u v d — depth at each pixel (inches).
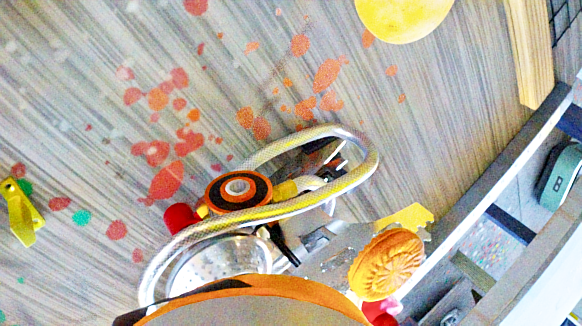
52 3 7.73
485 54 15.63
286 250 10.55
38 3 7.57
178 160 11.02
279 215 9.79
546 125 19.41
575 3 18.01
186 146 10.89
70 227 10.24
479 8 14.27
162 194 11.17
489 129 18.21
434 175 17.46
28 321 10.71
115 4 8.44
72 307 11.33
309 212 10.99
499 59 16.28
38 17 7.70
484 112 17.37
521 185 102.09
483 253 108.45
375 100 13.66
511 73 17.22
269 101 11.63
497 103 17.63
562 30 18.24
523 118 19.57
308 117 12.49
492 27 15.13
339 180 10.54
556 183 100.20
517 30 15.26
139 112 9.88
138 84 9.55
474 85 16.13
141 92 9.68
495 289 25.87
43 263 10.24
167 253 8.85
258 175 10.89
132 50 9.11
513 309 24.66
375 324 14.38
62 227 10.11
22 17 7.52
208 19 9.68
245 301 3.37
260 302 3.37
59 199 9.70
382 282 9.25
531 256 25.82
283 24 10.74
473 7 14.08
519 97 18.47
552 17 16.95
